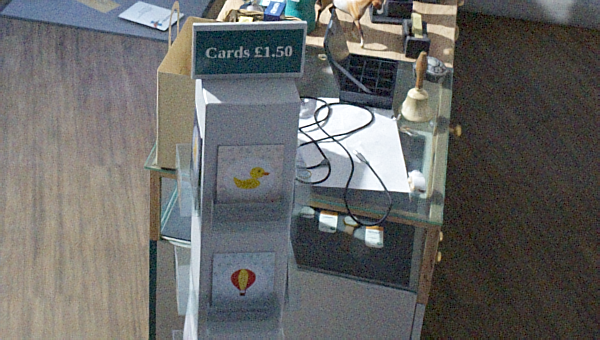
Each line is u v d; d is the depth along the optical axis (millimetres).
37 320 2940
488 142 3763
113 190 3487
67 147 3713
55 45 4391
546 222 3353
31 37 4453
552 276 3122
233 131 1555
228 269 1680
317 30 2630
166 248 2187
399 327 2092
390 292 2059
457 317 2964
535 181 3552
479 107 3976
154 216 2156
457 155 3687
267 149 1572
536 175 3583
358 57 2450
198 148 1617
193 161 1684
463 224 3341
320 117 2264
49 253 3198
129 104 3975
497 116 3920
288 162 1589
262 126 1554
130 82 4122
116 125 3843
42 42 4414
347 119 2257
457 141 3767
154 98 4016
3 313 2964
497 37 4487
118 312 2971
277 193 1608
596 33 4528
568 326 2936
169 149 2069
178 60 2160
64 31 4505
